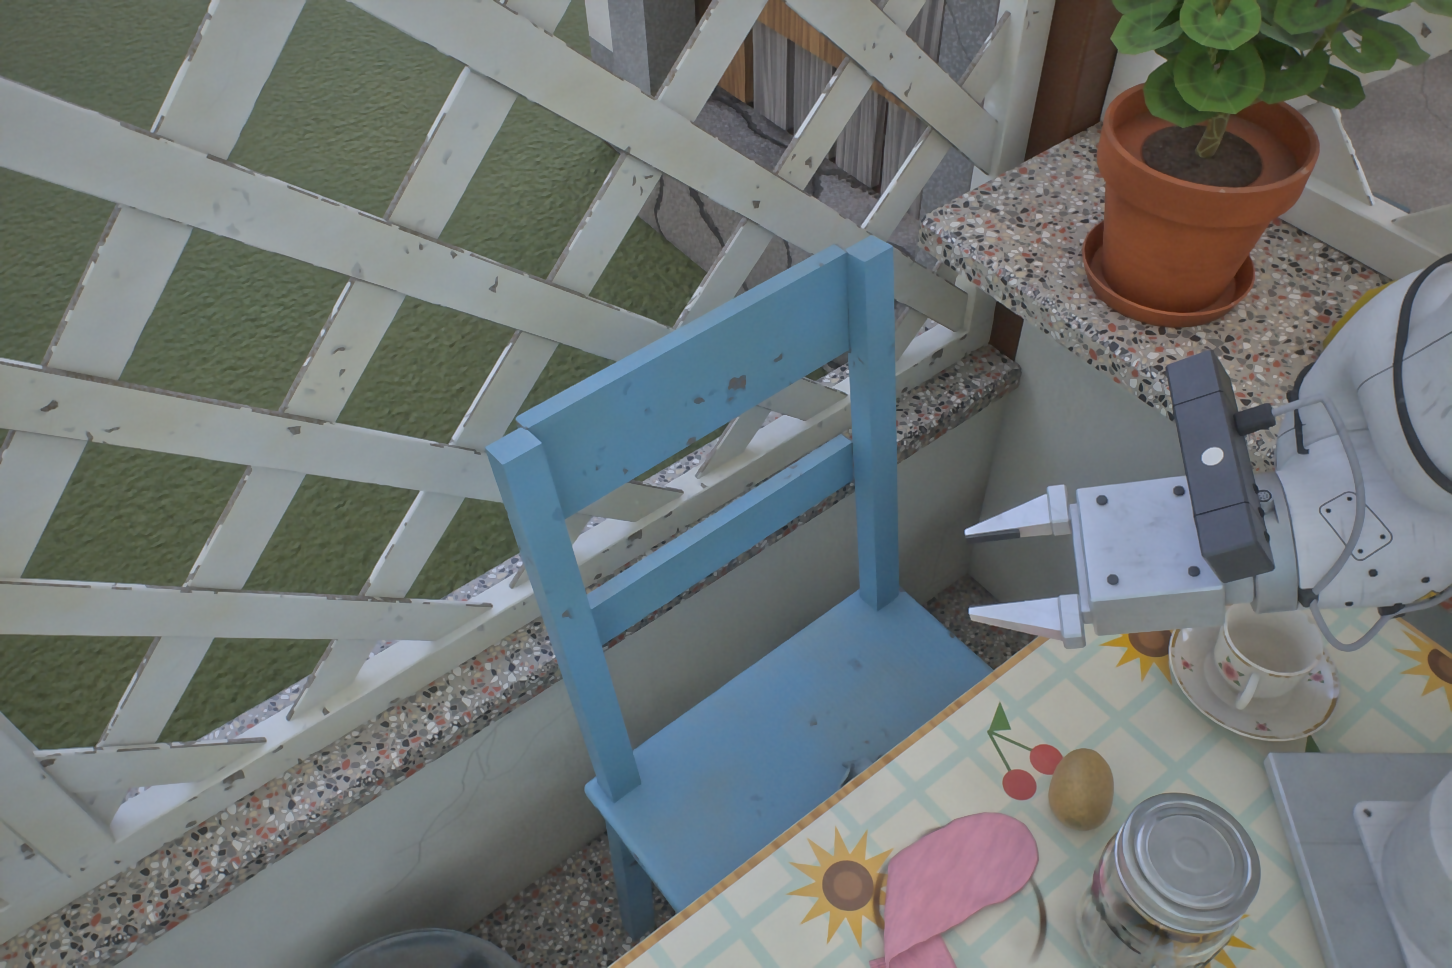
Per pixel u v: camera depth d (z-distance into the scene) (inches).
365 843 46.85
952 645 47.10
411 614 43.28
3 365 27.97
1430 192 95.38
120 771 38.70
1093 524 26.02
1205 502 22.21
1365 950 27.31
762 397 38.19
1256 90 32.19
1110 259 40.50
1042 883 29.12
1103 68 46.54
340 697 43.65
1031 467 60.52
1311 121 41.77
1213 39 30.82
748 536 41.78
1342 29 112.88
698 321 35.09
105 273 28.48
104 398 30.16
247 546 36.63
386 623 42.69
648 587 39.58
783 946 28.25
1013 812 30.37
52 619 33.31
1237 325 40.20
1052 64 46.50
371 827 46.42
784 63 78.72
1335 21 32.72
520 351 38.99
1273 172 37.42
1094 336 40.24
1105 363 40.34
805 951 28.16
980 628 68.52
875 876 29.33
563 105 33.68
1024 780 30.95
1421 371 20.59
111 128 26.25
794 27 74.35
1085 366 53.49
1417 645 33.41
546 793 53.97
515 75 32.06
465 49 30.62
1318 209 42.48
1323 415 24.69
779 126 82.81
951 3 56.57
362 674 44.29
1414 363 20.81
